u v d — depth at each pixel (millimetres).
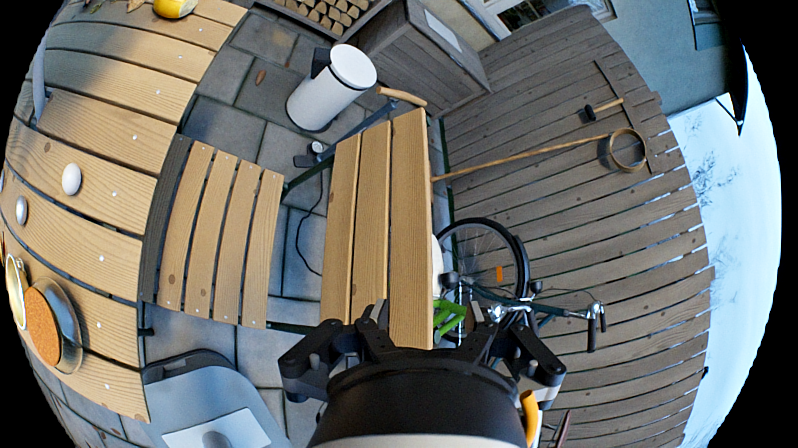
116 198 233
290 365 113
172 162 531
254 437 560
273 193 737
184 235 526
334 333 151
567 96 1512
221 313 546
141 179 269
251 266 640
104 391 124
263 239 683
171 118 316
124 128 249
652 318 849
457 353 117
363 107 1796
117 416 339
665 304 804
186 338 758
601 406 879
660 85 1878
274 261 1129
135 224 252
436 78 1897
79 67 142
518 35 1893
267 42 1358
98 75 192
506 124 1862
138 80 266
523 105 1786
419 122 525
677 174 864
